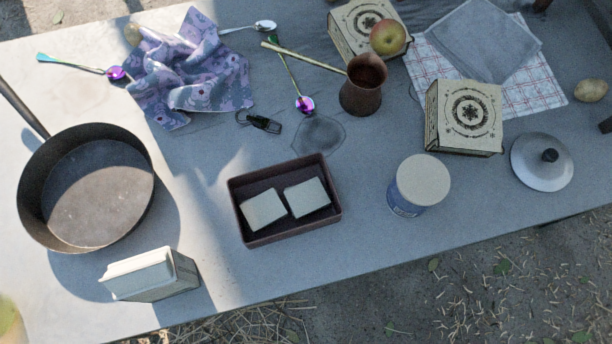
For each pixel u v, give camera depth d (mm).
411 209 594
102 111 705
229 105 703
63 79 726
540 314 1320
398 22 638
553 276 1362
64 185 655
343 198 657
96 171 663
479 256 1382
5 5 1719
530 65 742
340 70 654
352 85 645
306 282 612
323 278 615
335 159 679
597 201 660
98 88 720
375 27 642
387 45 637
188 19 736
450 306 1323
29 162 626
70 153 673
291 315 1312
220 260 622
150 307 597
